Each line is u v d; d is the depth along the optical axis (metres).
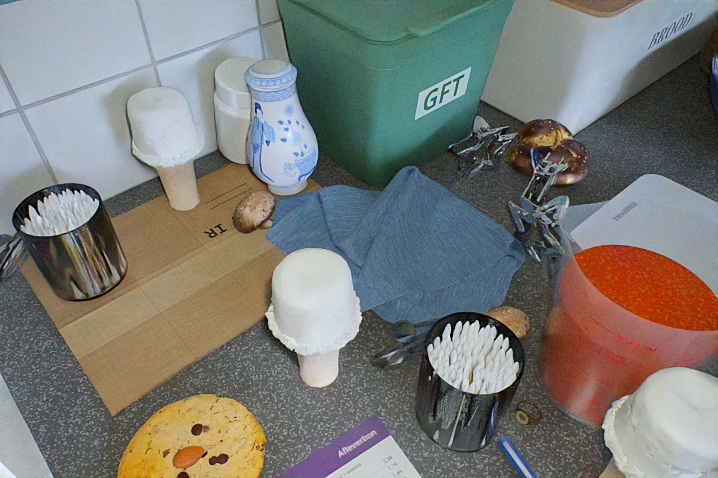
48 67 0.516
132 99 0.532
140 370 0.475
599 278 0.424
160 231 0.590
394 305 0.514
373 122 0.571
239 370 0.481
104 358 0.483
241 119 0.603
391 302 0.516
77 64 0.531
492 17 0.578
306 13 0.552
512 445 0.428
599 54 0.630
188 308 0.520
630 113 0.760
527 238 0.571
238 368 0.482
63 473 0.420
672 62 0.811
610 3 0.609
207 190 0.636
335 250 0.570
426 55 0.545
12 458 0.763
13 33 0.483
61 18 0.501
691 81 0.817
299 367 0.483
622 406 0.361
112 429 0.444
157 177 0.659
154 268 0.554
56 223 0.488
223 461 0.411
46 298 0.527
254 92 0.550
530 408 0.459
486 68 0.637
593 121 0.735
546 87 0.686
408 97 0.567
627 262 0.435
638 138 0.720
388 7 0.519
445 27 0.534
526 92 0.712
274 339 0.503
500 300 0.528
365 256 0.547
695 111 0.763
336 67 0.565
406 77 0.544
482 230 0.584
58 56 0.516
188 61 0.604
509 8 0.590
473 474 0.421
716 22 0.816
